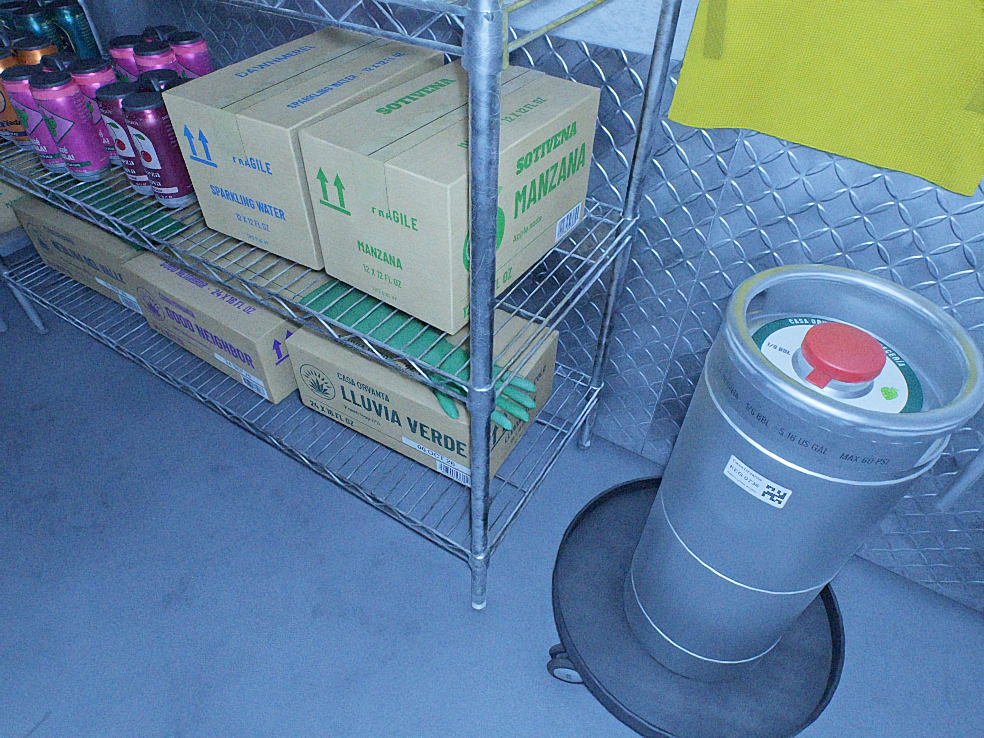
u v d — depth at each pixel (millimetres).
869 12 631
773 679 906
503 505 1252
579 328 1215
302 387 1133
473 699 991
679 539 739
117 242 1271
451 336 1072
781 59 711
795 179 833
